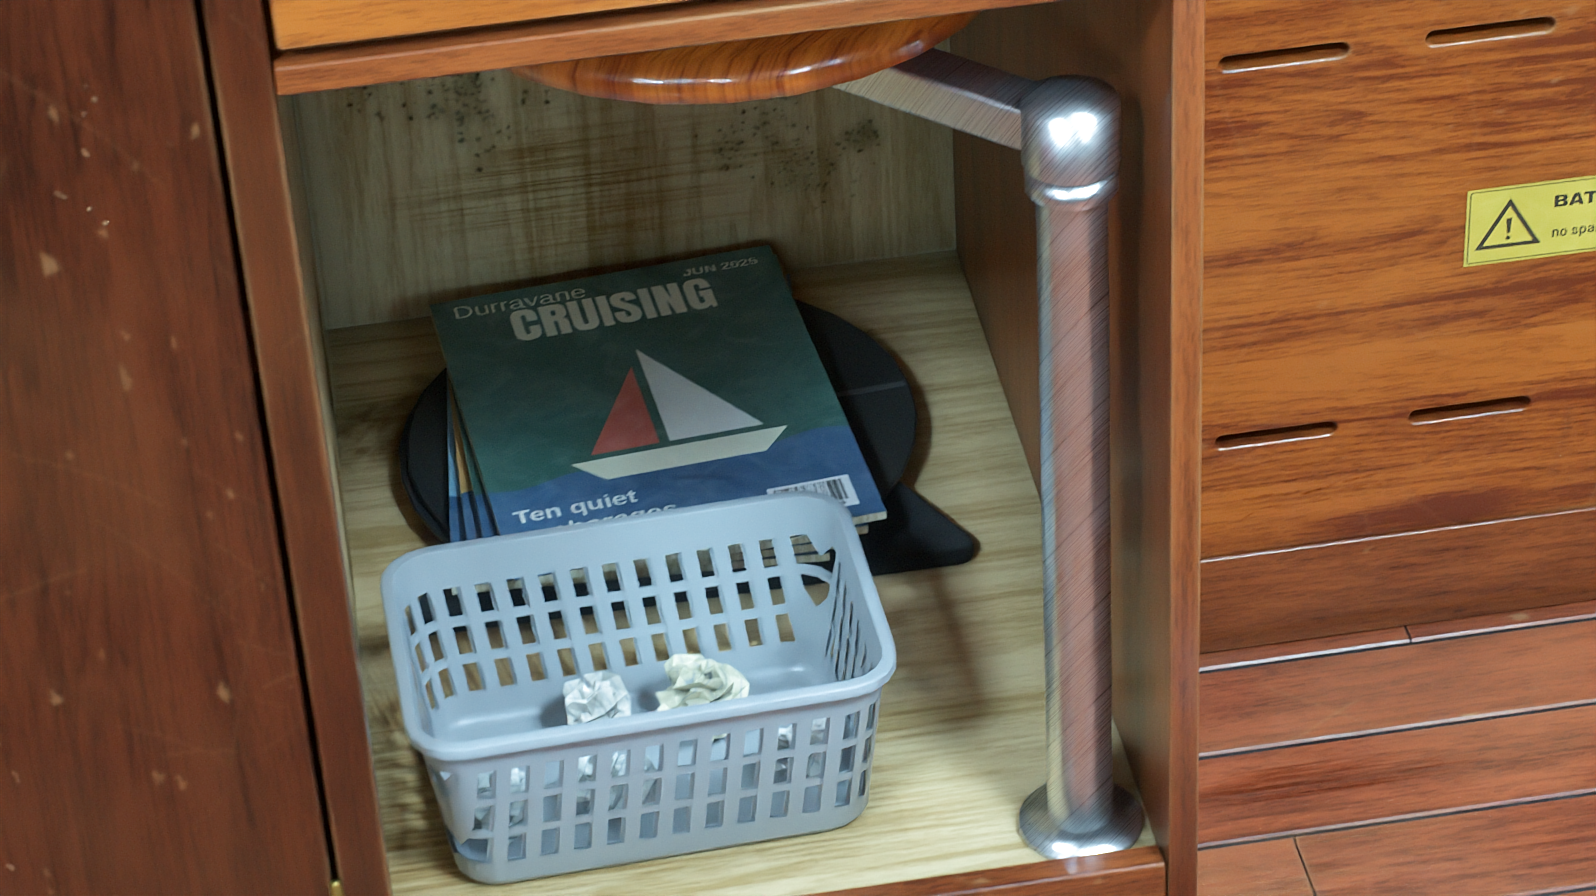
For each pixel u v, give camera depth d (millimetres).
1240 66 2207
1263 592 2412
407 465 2396
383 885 2023
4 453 1842
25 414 1831
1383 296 2306
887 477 2355
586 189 2511
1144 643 2080
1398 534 2404
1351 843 2294
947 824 2144
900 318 2519
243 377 1838
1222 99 2213
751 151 2513
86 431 1842
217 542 1888
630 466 2336
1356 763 2348
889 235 2564
